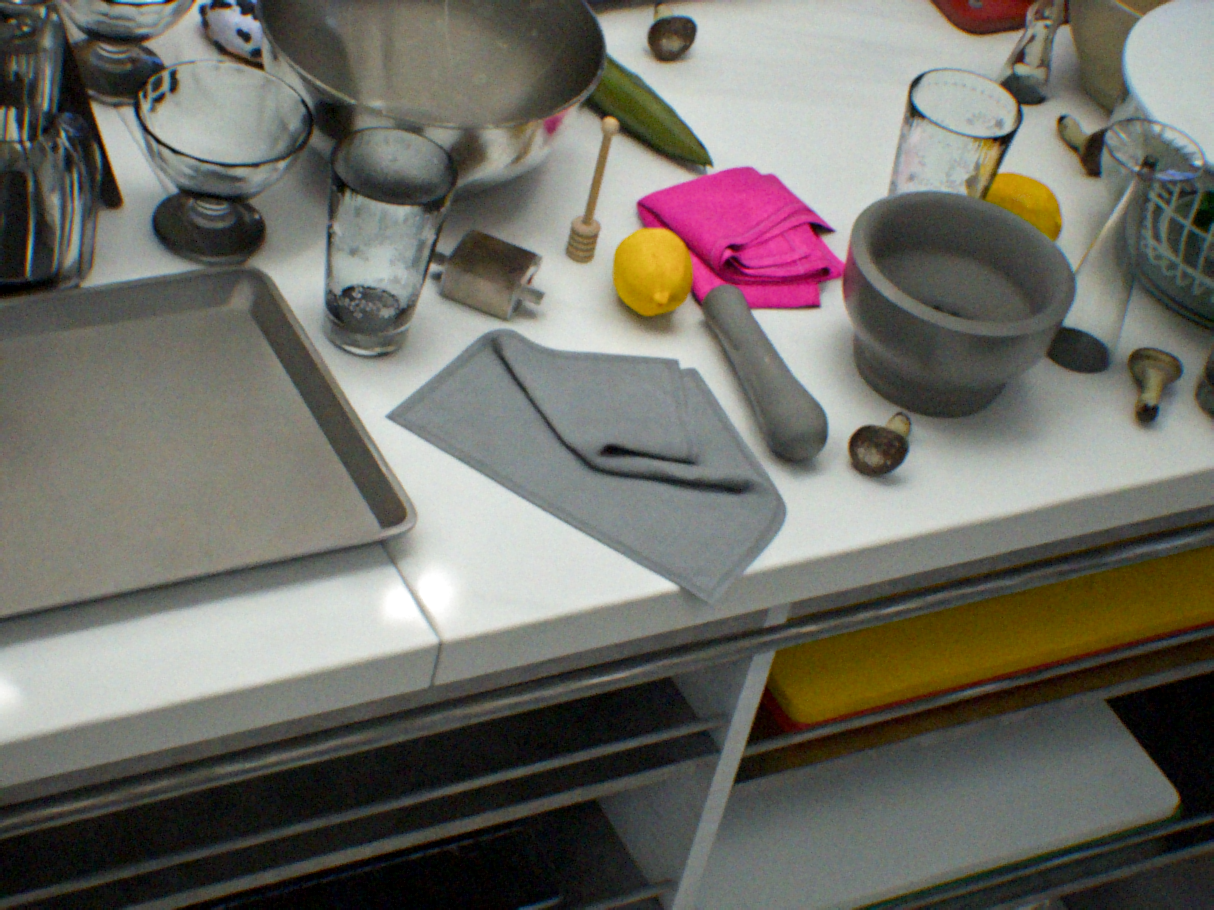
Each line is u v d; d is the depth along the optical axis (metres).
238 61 2.091
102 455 1.755
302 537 1.735
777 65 2.227
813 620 1.863
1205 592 2.207
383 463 1.767
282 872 1.824
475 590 1.732
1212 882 2.486
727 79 2.199
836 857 2.261
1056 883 2.328
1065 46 2.329
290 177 2.001
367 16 2.081
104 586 1.644
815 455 1.867
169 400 1.804
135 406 1.793
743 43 2.241
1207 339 2.068
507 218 2.014
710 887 2.212
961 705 2.107
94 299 1.838
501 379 1.881
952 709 2.102
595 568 1.767
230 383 1.827
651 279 1.926
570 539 1.782
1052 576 1.947
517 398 1.870
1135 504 1.946
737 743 1.970
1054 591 2.174
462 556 1.752
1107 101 2.263
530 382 1.871
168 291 1.861
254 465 1.774
